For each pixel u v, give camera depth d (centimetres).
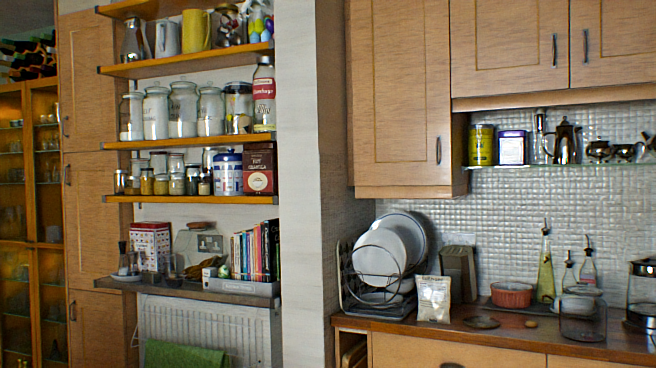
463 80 186.9
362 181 206.2
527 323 177.4
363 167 205.8
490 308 198.0
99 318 262.3
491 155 205.7
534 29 176.3
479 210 218.6
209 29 217.2
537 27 175.9
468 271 207.2
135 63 225.5
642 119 190.9
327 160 193.7
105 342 261.0
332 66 199.1
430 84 192.4
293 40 190.4
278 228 203.9
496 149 214.5
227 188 210.2
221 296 205.1
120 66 229.7
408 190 198.1
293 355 195.9
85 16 257.1
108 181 254.5
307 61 188.2
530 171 208.9
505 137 201.6
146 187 228.4
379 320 187.8
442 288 182.7
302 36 188.7
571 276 203.7
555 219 205.5
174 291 216.0
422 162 194.9
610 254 197.3
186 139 214.4
